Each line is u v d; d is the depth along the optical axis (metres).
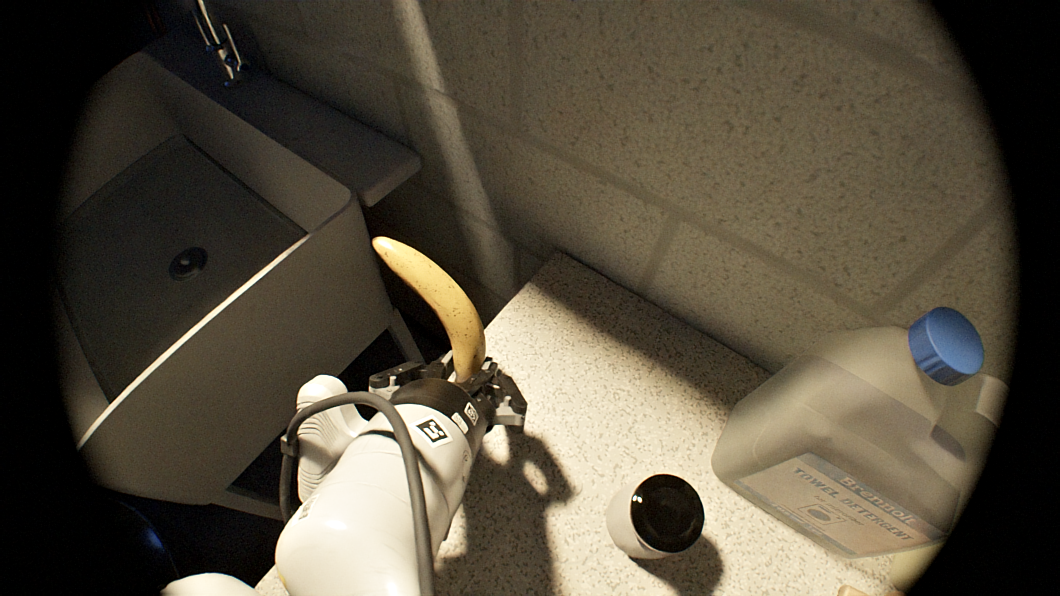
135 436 0.437
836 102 0.266
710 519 0.399
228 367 0.525
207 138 0.905
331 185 0.616
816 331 0.411
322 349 0.689
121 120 0.902
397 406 0.259
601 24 0.332
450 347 1.322
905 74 0.226
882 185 0.281
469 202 0.651
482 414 0.315
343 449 0.248
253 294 0.501
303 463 0.251
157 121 0.985
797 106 0.284
